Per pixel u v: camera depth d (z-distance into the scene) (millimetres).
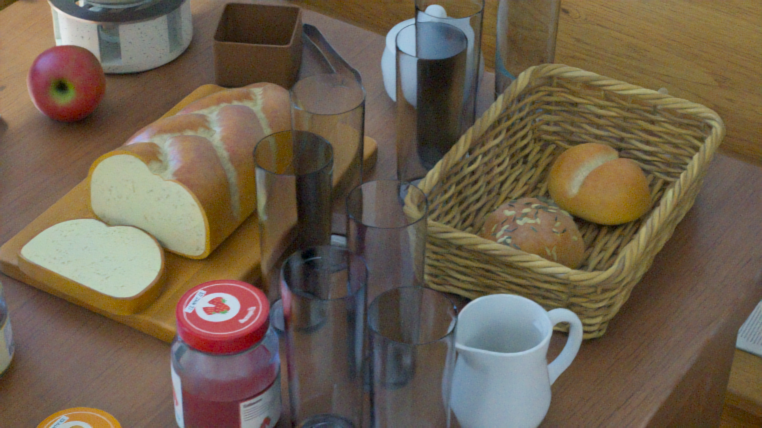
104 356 1298
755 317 1797
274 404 1214
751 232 1430
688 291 1367
